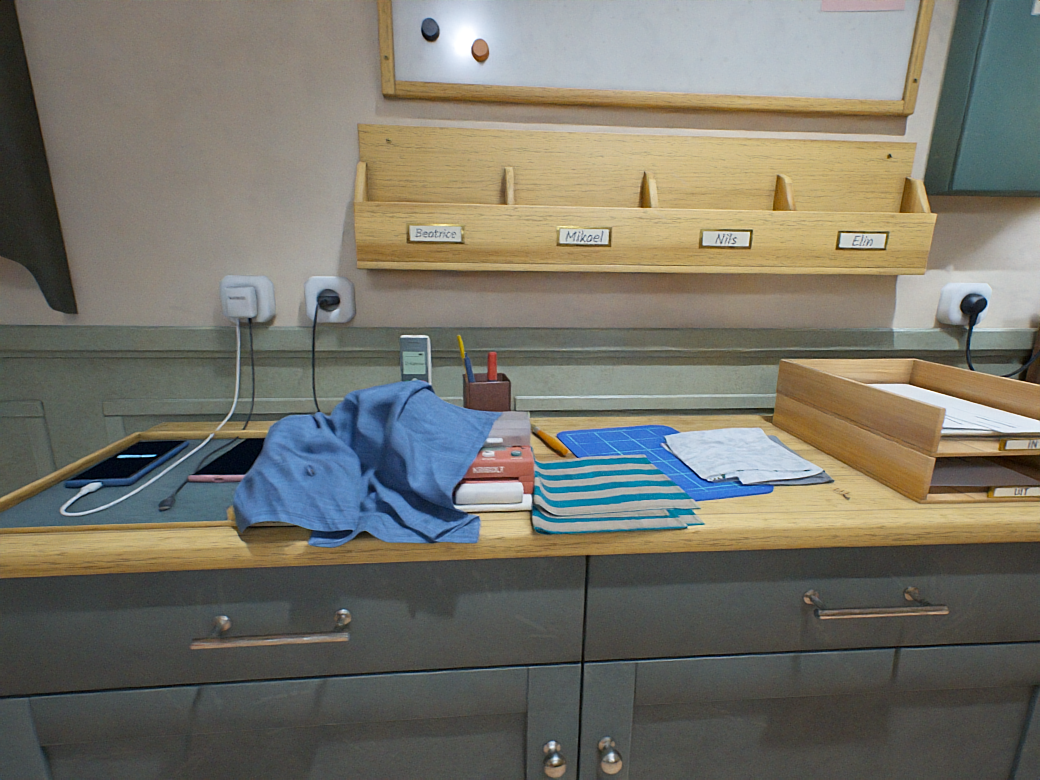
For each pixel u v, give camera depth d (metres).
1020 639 0.677
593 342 0.993
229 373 0.964
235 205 0.898
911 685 0.680
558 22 0.864
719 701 0.669
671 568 0.608
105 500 0.620
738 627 0.636
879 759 0.716
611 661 0.635
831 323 1.042
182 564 0.543
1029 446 0.652
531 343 0.983
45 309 0.912
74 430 0.965
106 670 0.576
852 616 0.601
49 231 0.859
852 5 0.896
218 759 0.625
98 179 0.871
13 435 0.958
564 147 0.909
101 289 0.912
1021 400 0.784
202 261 0.914
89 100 0.844
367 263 0.858
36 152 0.837
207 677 0.589
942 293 1.042
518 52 0.869
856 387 0.764
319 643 0.591
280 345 0.944
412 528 0.573
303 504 0.552
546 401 1.023
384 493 0.603
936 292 1.045
